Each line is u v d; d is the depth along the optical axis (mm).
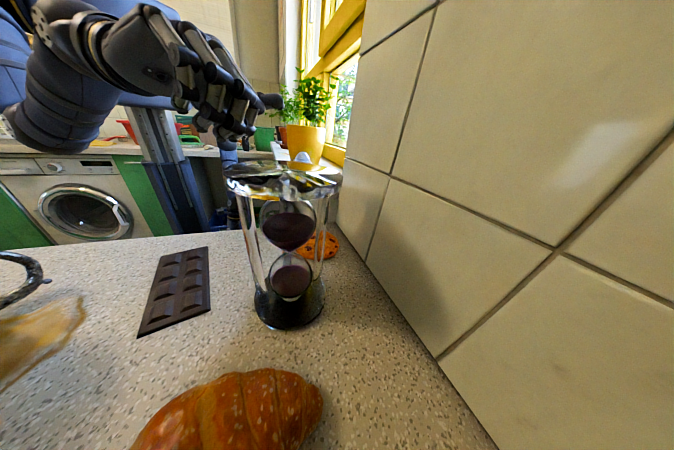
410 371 149
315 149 468
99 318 151
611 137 62
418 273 169
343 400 127
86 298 165
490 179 104
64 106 188
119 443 92
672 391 52
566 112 72
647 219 56
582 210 71
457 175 124
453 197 129
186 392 95
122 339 140
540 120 80
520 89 86
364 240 268
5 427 87
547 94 77
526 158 87
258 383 105
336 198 359
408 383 140
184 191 722
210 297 189
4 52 233
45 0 122
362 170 255
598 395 68
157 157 608
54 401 101
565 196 75
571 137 71
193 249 249
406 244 182
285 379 115
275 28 1233
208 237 285
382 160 207
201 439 73
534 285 88
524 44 81
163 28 98
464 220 123
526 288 92
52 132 223
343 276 246
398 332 181
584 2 62
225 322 167
